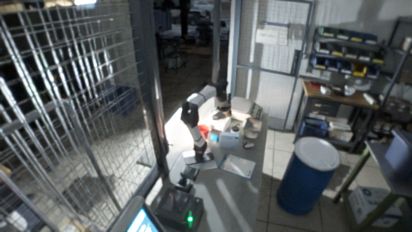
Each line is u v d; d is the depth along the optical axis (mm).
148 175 1065
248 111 1643
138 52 739
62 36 3529
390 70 2267
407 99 2368
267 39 2459
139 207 558
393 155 1254
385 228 1432
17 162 2292
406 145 1113
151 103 861
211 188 1083
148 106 876
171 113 3558
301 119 2621
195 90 4428
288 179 1762
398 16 1926
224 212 949
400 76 1931
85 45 3472
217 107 1291
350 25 2174
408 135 1206
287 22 2423
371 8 1990
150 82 813
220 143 1370
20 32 3868
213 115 1551
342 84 2604
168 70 5623
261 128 1601
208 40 9025
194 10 15793
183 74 5327
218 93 1129
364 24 2109
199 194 1044
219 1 1548
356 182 2183
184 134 1512
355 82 2522
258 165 1243
